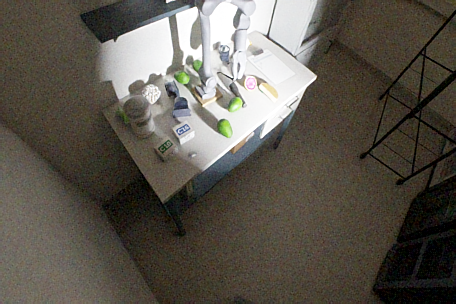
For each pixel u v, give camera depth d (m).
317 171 2.083
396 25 2.539
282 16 1.544
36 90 0.781
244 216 1.784
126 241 1.569
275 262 1.628
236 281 1.532
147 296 1.195
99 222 1.248
